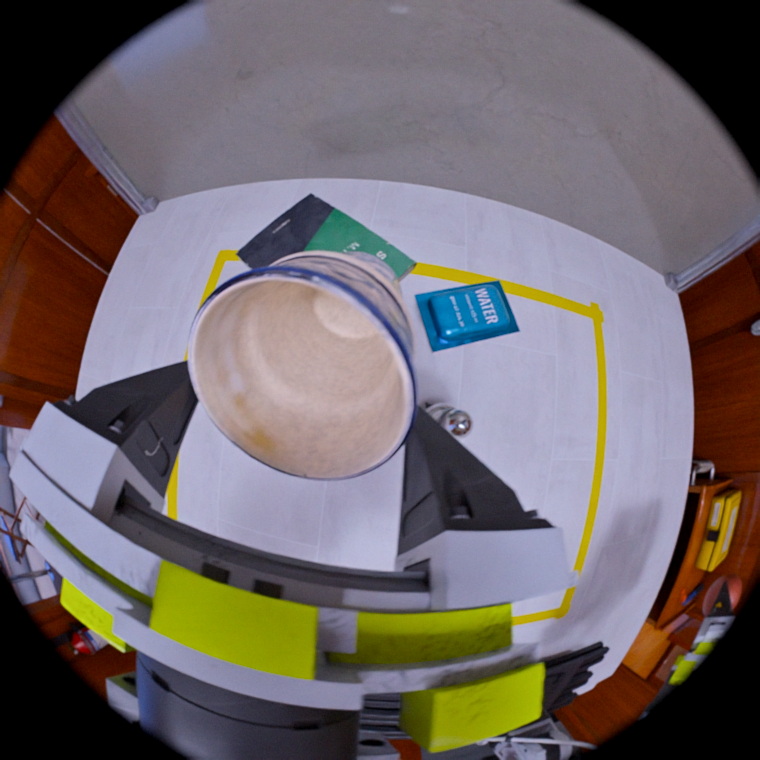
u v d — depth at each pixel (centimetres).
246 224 38.1
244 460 31.7
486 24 9.1
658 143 13.3
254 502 30.8
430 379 33.8
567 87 14.1
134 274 36.9
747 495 22.1
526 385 33.8
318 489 31.3
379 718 19.8
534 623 27.2
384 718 19.8
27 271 26.2
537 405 33.4
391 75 19.6
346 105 24.9
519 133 24.7
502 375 34.0
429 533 7.0
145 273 36.9
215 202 39.5
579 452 32.2
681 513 29.3
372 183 39.7
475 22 9.2
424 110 24.8
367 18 10.5
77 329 57.5
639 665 61.8
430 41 13.5
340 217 36.3
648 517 29.8
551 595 28.1
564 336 35.2
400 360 7.6
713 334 49.0
